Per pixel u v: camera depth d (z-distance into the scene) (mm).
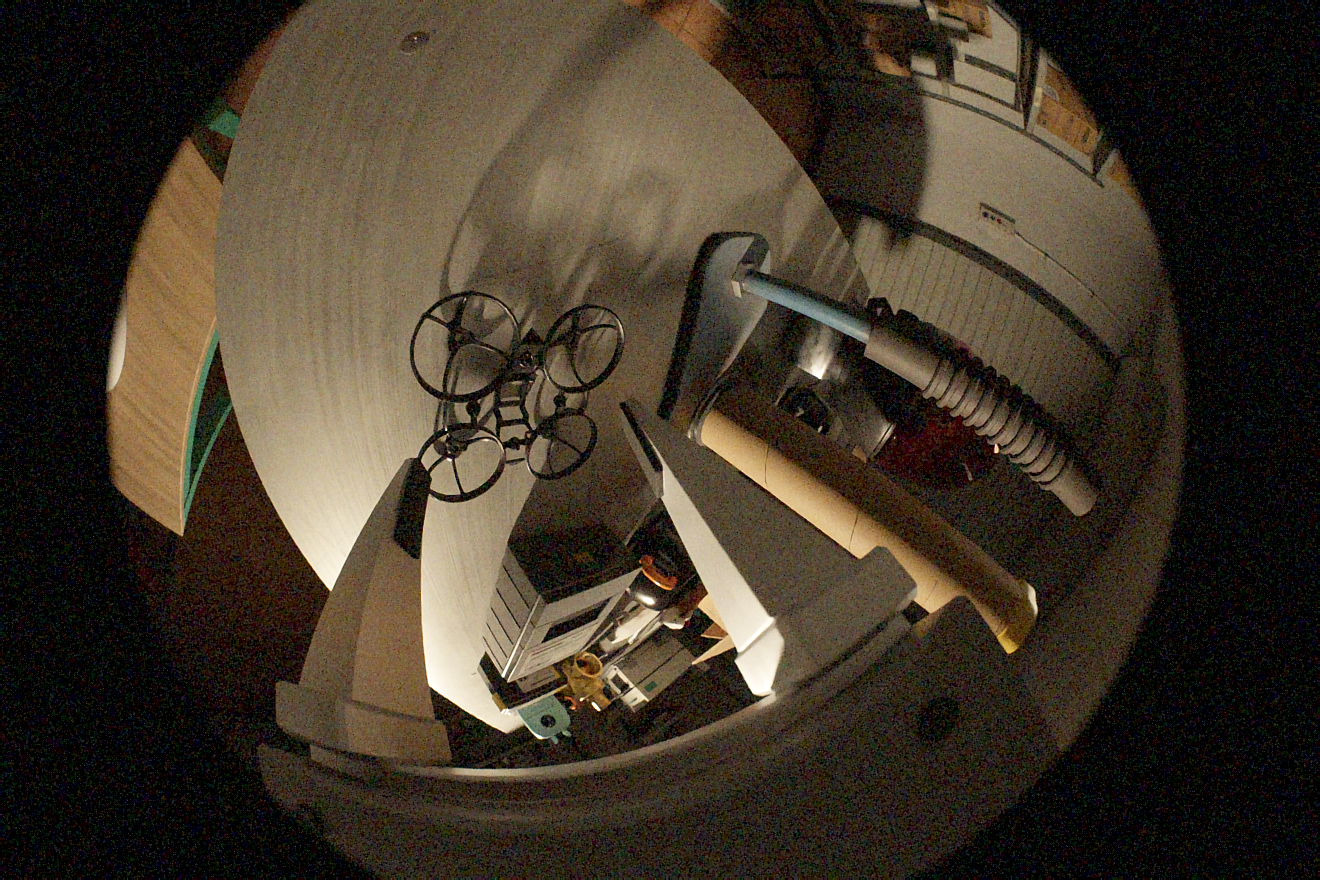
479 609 176
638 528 275
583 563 175
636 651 811
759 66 805
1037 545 652
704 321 168
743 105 104
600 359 143
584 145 81
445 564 136
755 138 123
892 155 1042
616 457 193
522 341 97
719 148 115
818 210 205
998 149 478
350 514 86
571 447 154
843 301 373
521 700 203
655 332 158
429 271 74
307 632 657
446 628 161
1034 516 730
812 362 261
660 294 146
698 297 156
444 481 115
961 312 1022
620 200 104
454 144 56
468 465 121
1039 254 560
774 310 236
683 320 168
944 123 657
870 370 203
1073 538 392
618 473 204
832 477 162
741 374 231
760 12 431
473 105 51
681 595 307
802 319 260
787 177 158
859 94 899
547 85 59
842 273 317
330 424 69
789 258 211
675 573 250
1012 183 524
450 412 104
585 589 159
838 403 247
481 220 76
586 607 185
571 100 67
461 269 81
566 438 155
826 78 668
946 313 1088
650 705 1920
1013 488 861
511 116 60
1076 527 389
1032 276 644
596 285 120
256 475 430
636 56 64
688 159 109
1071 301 457
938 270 1065
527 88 56
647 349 161
